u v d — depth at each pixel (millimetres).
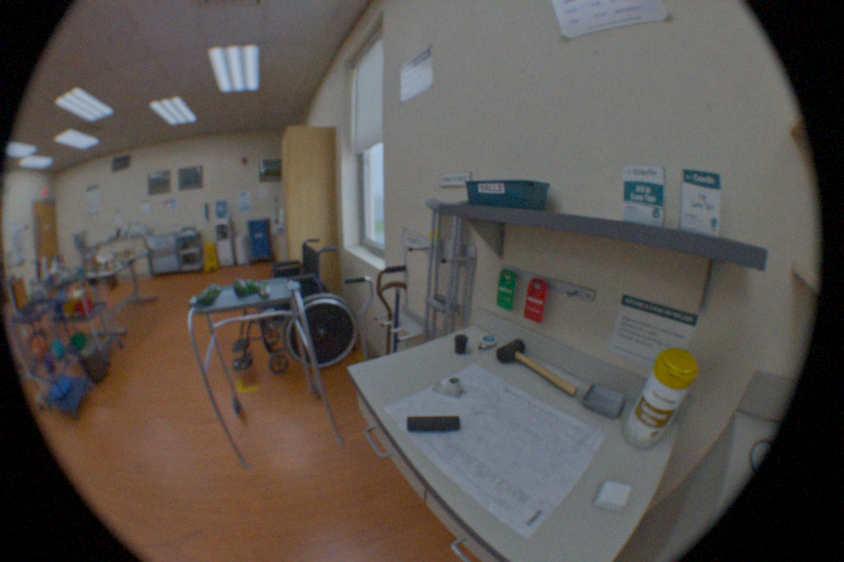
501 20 611
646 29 257
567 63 481
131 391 920
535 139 629
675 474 189
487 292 863
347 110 2117
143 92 1582
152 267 3527
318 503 716
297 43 1887
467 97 825
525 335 709
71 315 732
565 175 570
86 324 1310
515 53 610
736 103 126
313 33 1769
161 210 3769
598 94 438
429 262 1009
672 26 190
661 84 288
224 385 1409
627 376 415
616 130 424
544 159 617
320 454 1024
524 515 219
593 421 381
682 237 225
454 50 830
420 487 379
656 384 269
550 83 544
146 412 834
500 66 672
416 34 1019
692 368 215
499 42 647
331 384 1633
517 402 500
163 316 2184
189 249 4096
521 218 499
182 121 2989
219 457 805
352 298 2290
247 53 1812
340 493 796
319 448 1064
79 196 2228
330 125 2476
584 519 166
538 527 186
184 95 2175
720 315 226
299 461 950
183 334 1933
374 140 1808
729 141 177
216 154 4283
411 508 736
